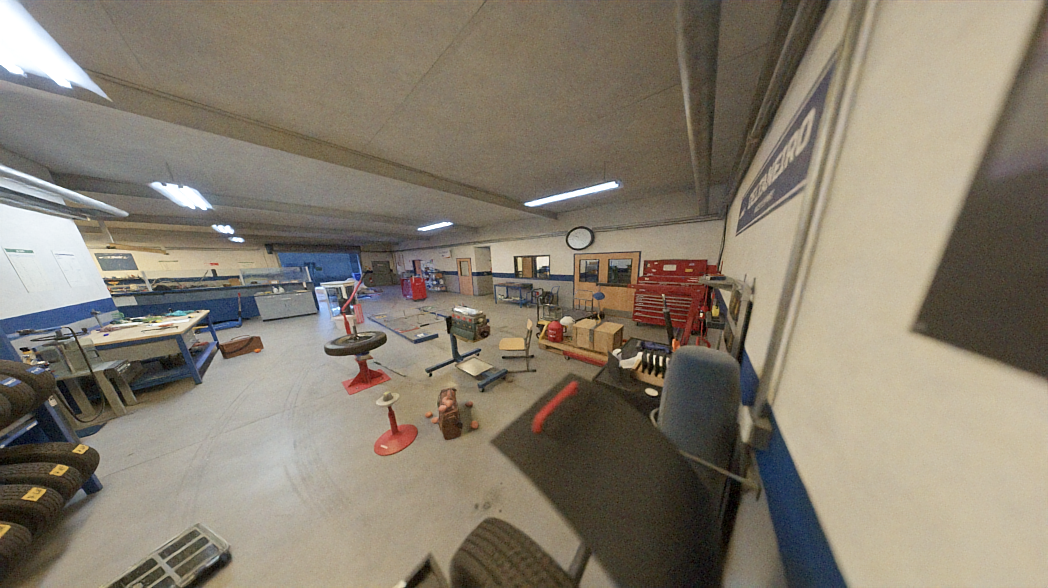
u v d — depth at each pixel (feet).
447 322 8.281
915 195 0.824
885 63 1.099
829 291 1.277
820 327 1.312
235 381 8.537
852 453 0.932
